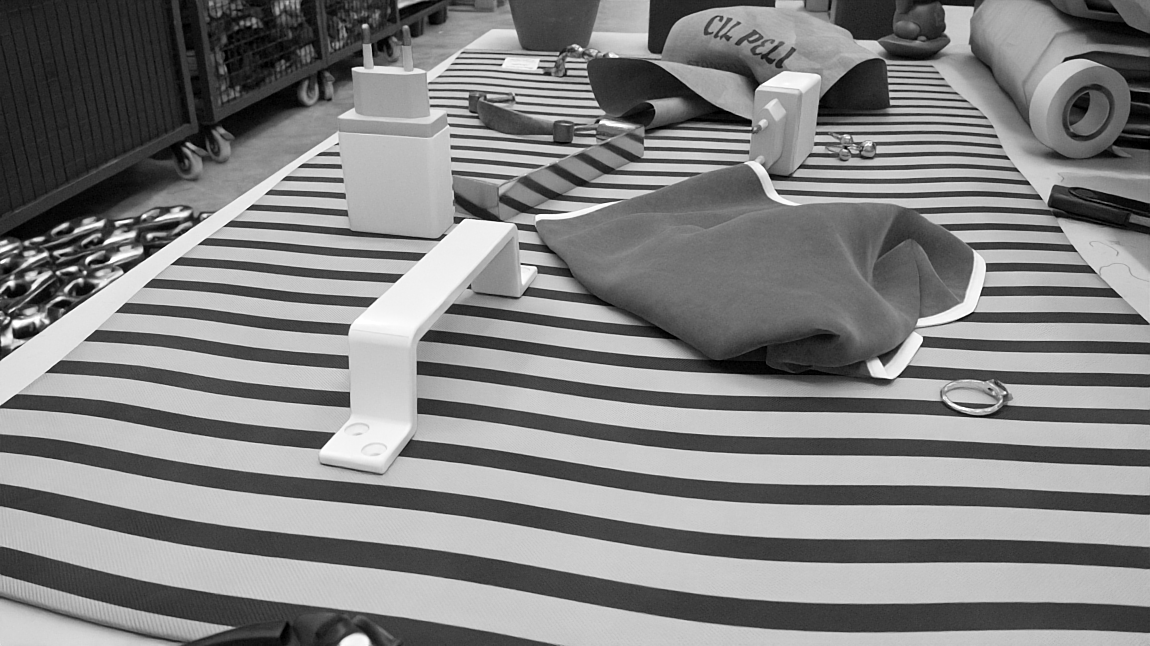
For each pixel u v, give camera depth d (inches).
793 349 12.48
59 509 10.24
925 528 9.93
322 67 173.85
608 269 15.26
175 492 10.54
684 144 22.88
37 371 13.30
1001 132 24.22
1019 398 12.28
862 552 9.60
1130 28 22.76
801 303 12.55
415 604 8.97
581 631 8.65
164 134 128.89
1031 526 9.93
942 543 9.71
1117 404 12.03
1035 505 10.26
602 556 9.55
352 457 10.85
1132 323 14.12
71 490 10.55
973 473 10.82
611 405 12.19
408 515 10.16
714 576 9.28
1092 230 18.03
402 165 16.90
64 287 81.74
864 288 13.18
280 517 10.14
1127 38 22.38
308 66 168.39
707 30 26.84
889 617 8.77
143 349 13.52
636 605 8.93
